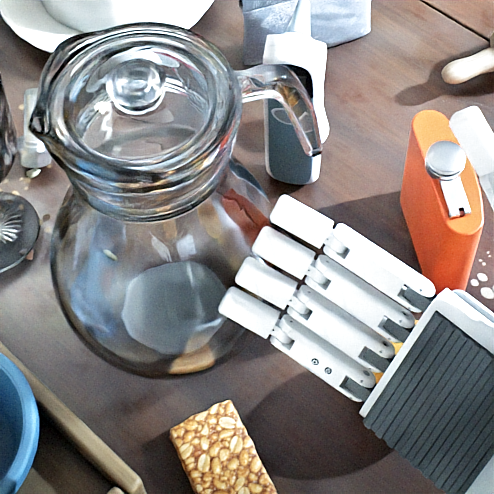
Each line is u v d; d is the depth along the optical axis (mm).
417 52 866
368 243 529
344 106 835
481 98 835
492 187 486
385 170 798
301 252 536
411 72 853
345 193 787
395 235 764
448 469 508
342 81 850
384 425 523
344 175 797
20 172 809
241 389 699
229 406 677
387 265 520
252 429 683
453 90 841
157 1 875
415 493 655
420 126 704
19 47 885
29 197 795
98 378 707
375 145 812
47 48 854
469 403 500
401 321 523
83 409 695
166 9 888
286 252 535
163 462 672
